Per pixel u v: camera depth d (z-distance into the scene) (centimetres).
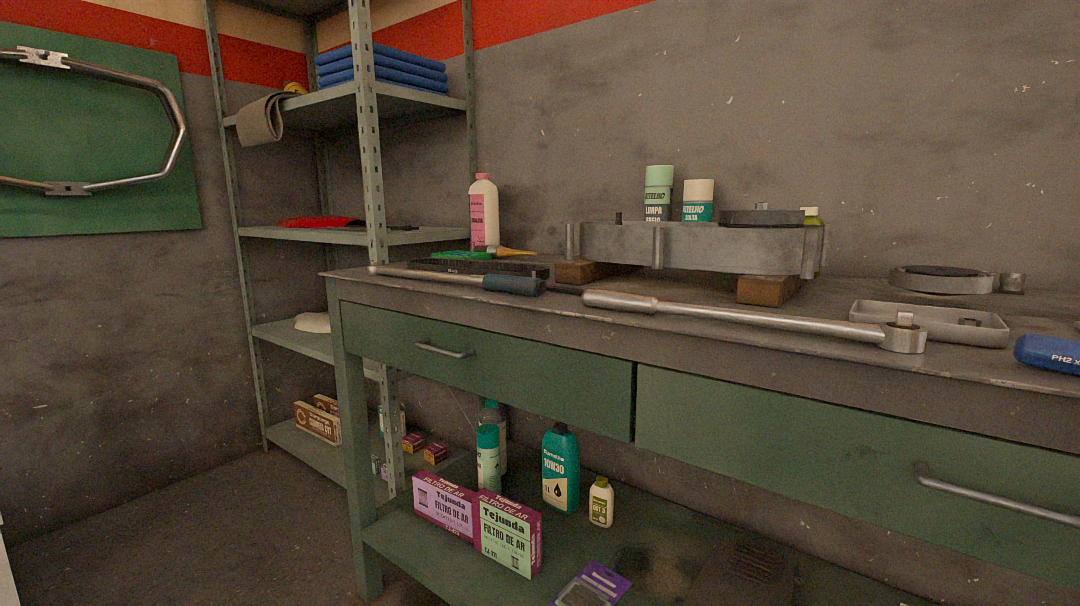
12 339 141.1
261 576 133.4
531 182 141.9
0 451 141.7
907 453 46.8
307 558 140.0
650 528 119.1
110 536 150.2
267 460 193.8
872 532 102.1
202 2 166.6
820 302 72.1
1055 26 74.7
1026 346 42.9
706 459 59.8
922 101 85.7
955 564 94.1
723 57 104.4
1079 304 68.8
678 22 109.0
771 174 102.5
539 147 138.1
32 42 136.5
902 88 87.1
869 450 48.7
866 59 89.5
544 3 129.3
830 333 52.7
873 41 88.5
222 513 160.8
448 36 152.4
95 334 155.8
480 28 144.0
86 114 147.1
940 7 82.3
